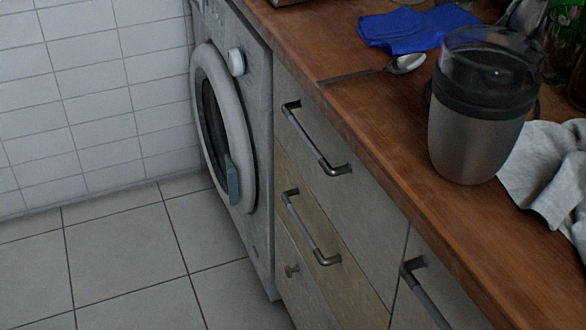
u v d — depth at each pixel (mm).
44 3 1520
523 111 574
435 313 631
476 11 1010
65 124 1753
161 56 1733
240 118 1320
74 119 1754
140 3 1612
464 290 589
